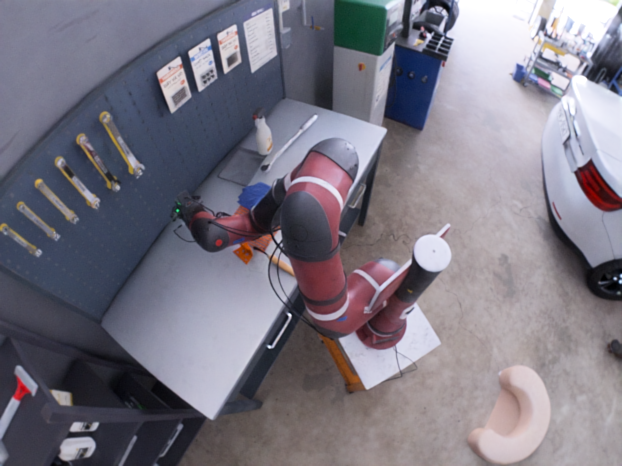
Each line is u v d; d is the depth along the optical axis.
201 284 1.085
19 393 0.516
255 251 1.147
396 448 1.462
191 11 0.837
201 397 0.877
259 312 1.029
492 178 2.460
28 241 0.613
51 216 0.668
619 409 1.318
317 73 1.962
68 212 0.708
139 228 1.058
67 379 0.888
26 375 0.544
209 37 0.922
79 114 0.627
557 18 2.920
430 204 2.323
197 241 0.819
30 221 0.603
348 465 1.427
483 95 3.170
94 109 0.669
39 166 0.576
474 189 2.396
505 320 1.814
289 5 1.294
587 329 1.686
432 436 1.478
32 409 0.508
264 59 1.281
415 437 1.486
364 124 1.493
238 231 0.851
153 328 0.997
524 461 1.290
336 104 2.040
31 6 0.393
